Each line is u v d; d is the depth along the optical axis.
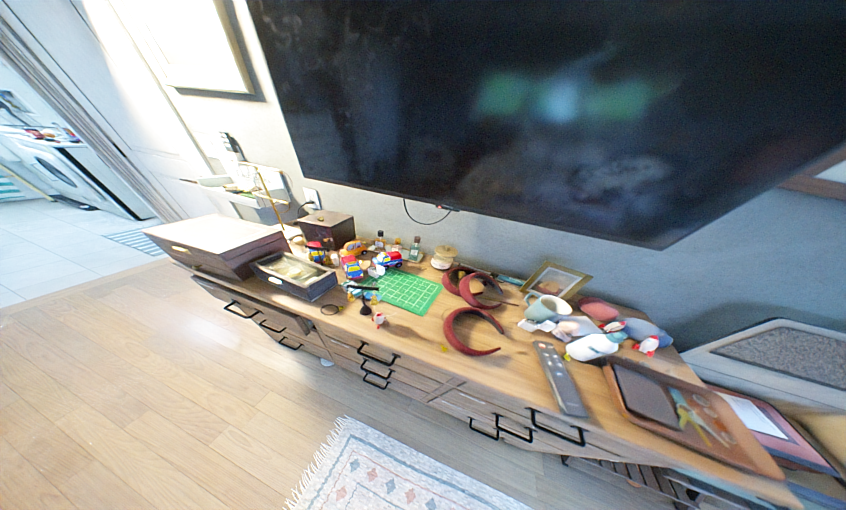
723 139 0.277
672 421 0.368
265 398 0.922
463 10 0.273
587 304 0.605
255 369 1.023
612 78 0.272
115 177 1.885
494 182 0.427
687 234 0.375
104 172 1.821
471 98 0.339
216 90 0.666
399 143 0.436
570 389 0.399
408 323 0.514
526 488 0.770
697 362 0.613
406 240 0.856
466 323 0.536
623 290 0.665
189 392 0.909
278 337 1.059
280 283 0.530
